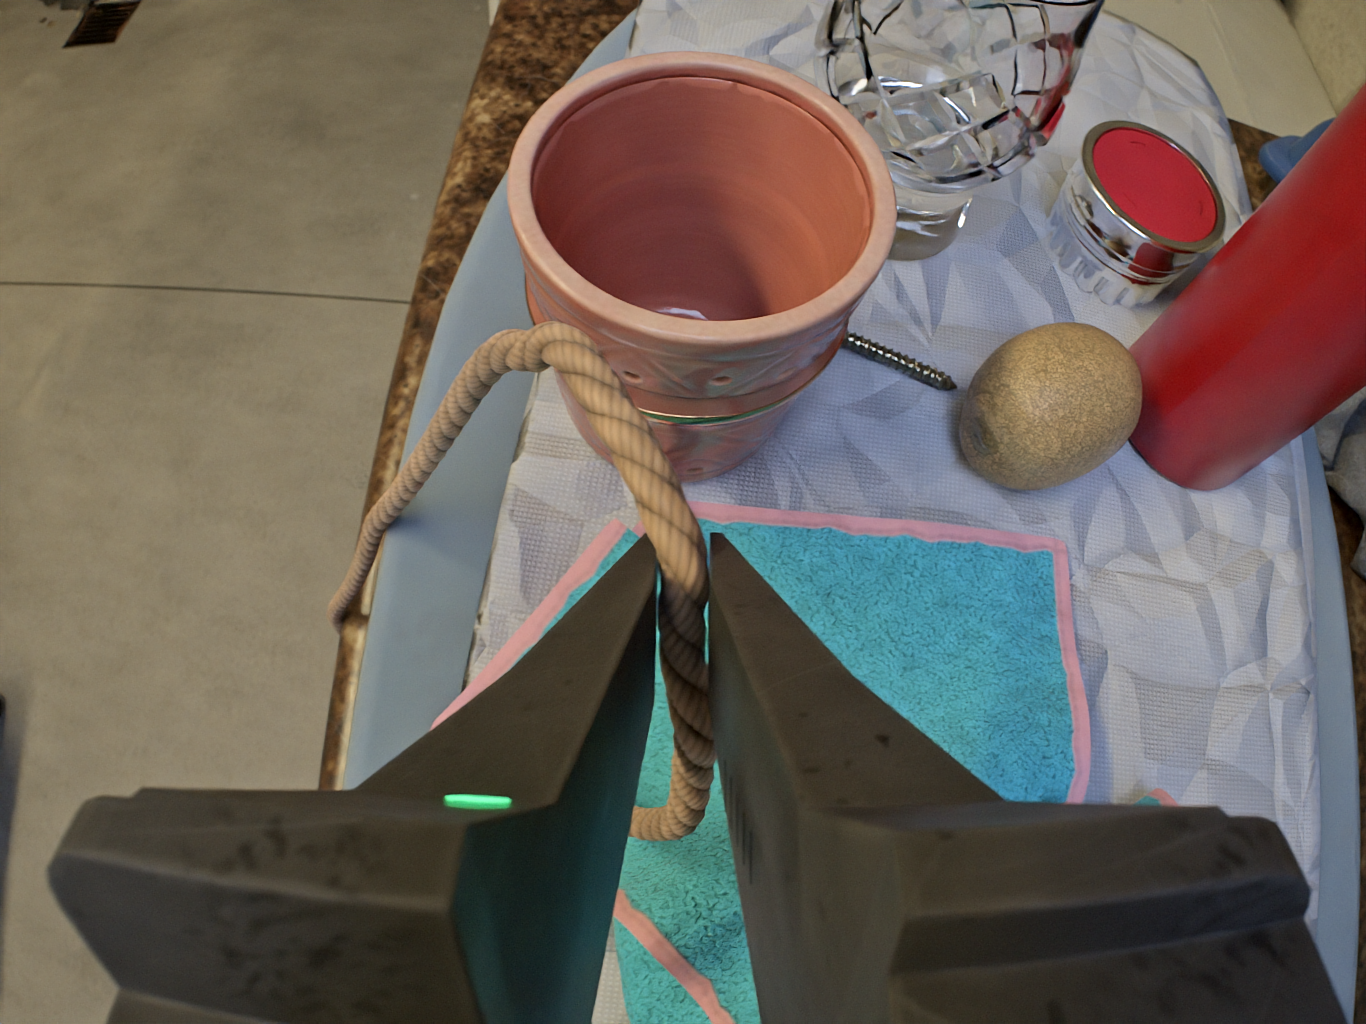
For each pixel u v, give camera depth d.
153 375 1.340
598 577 0.225
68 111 1.526
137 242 1.427
